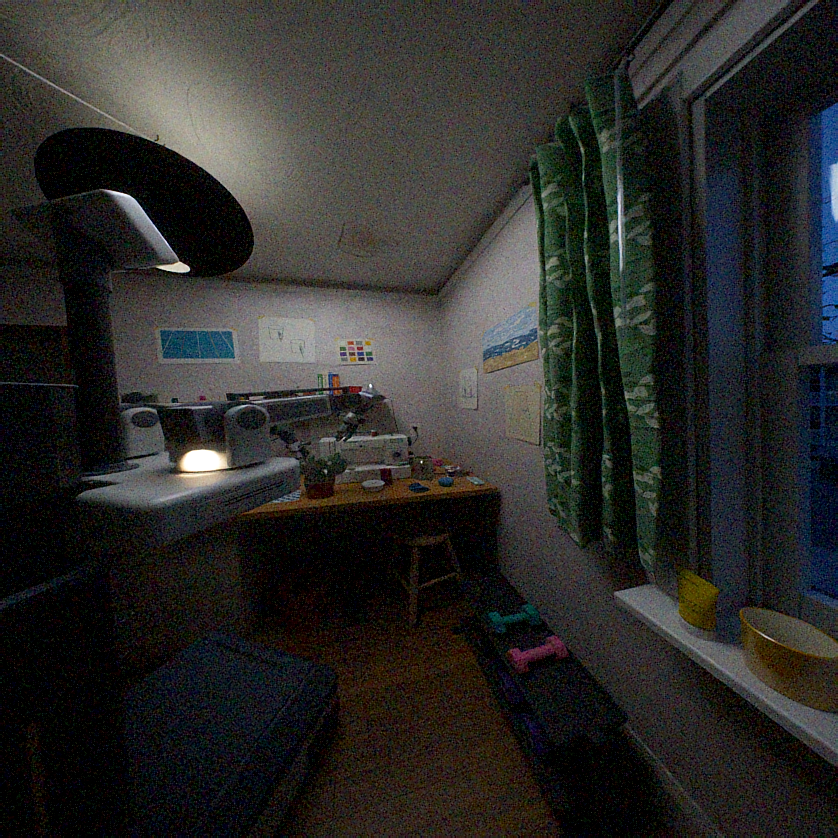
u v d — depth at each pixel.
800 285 0.444
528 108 0.649
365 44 0.526
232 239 0.698
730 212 0.455
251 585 1.024
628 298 0.468
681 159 0.454
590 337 0.577
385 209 0.975
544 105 0.643
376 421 1.637
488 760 0.654
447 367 1.649
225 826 0.463
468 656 0.922
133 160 0.531
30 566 0.354
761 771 0.420
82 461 0.476
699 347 0.462
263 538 1.183
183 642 0.899
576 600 0.763
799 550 0.440
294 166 0.791
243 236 0.721
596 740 0.524
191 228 0.624
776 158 0.460
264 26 0.498
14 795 0.322
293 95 0.610
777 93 0.430
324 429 1.567
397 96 0.617
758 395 0.463
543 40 0.527
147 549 0.871
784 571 0.454
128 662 0.892
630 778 0.617
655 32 0.481
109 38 0.509
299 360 1.527
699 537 0.479
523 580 1.008
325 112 0.647
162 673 0.704
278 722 0.594
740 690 0.353
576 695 0.611
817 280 0.439
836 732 0.298
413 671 0.875
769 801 0.413
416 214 1.005
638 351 0.459
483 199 0.938
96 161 0.515
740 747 0.442
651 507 0.465
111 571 0.850
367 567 1.437
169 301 1.385
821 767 0.363
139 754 0.540
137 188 0.545
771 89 0.424
